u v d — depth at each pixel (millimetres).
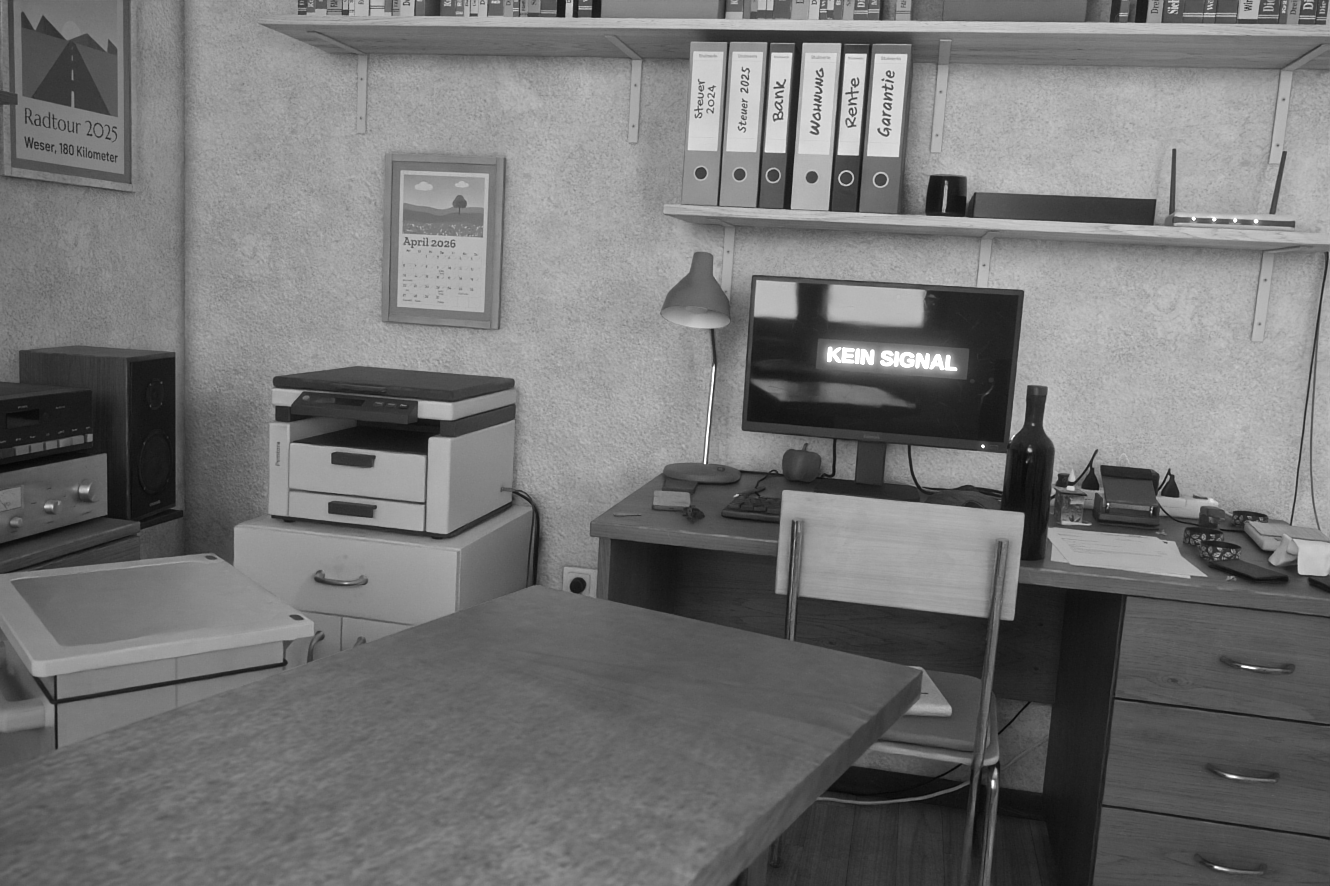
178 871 641
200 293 2892
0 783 733
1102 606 2002
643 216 2619
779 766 829
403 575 2314
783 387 2359
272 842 679
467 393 2384
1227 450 2409
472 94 2672
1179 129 2353
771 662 1058
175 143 2815
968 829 2194
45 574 1453
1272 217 2134
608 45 2455
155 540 2873
